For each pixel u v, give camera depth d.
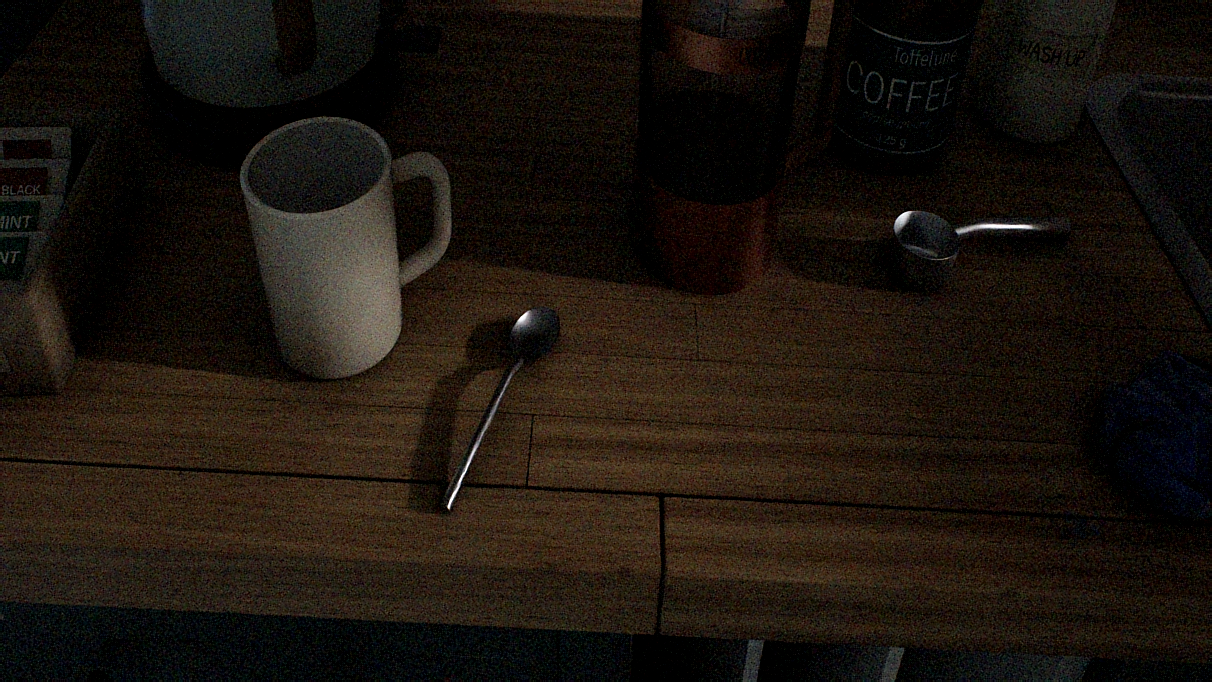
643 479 0.492
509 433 0.508
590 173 0.666
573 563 0.457
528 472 0.492
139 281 0.573
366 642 0.520
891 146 0.667
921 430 0.523
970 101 0.753
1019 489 0.499
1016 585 0.460
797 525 0.478
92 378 0.520
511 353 0.535
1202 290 0.609
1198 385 0.498
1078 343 0.575
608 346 0.555
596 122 0.709
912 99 0.648
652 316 0.573
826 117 0.614
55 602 0.475
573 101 0.726
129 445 0.492
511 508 0.477
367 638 0.518
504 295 0.580
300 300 0.494
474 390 0.527
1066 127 0.709
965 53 0.648
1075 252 0.633
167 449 0.491
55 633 0.521
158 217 0.613
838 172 0.681
